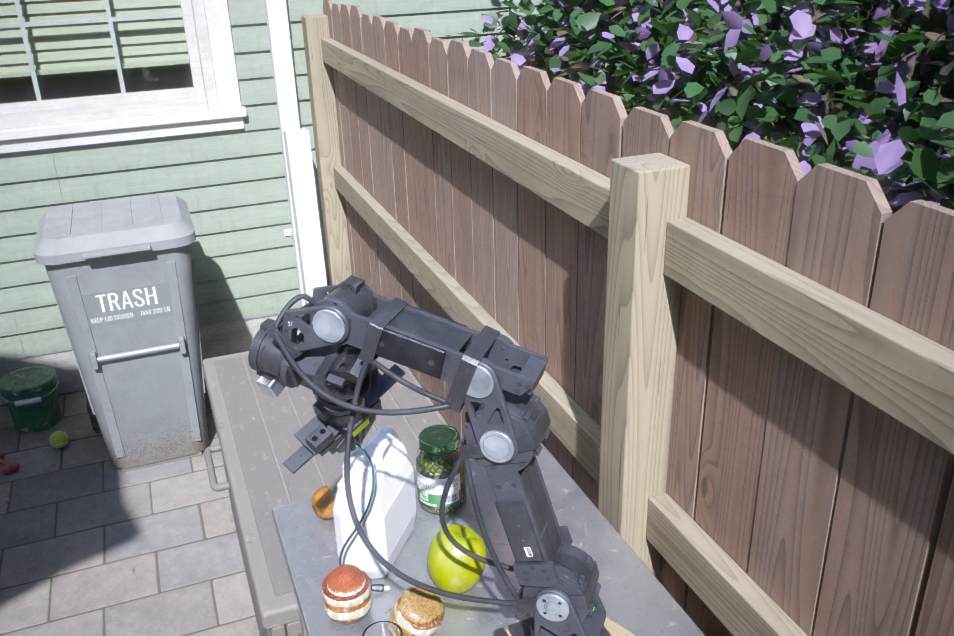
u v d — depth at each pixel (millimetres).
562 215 1771
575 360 1839
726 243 1241
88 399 3040
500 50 3829
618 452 1516
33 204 3382
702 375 1392
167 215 2937
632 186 1316
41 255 2723
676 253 1330
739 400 1313
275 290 3870
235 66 3445
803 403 1174
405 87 2494
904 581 1059
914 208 948
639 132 1444
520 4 2935
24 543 2819
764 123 2393
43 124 3292
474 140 2052
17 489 3088
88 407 3304
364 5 3550
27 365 3611
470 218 2290
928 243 939
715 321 1335
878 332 976
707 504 1448
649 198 1314
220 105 3480
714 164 1267
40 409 3405
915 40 2197
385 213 3066
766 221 1183
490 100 2020
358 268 3729
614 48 2735
